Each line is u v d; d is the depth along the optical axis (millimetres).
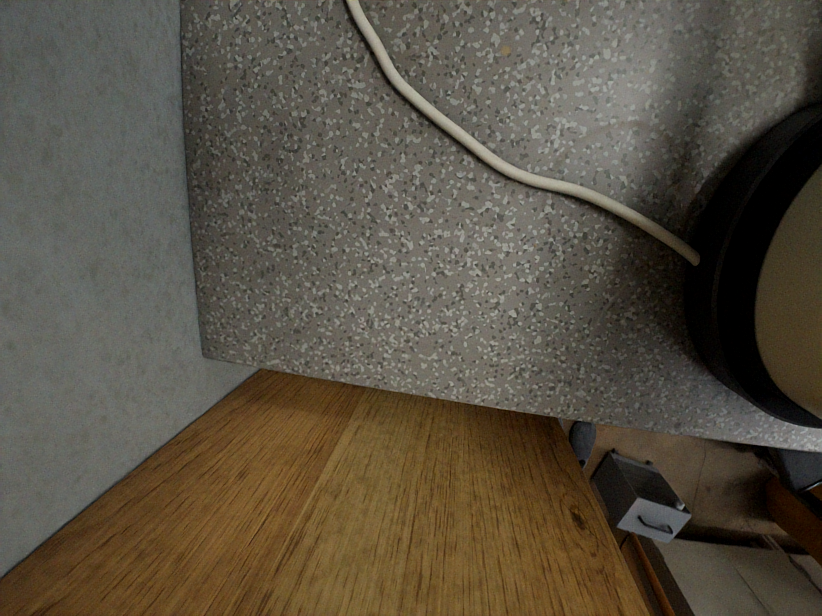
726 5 128
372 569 139
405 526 162
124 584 118
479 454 219
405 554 148
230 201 182
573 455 228
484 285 178
